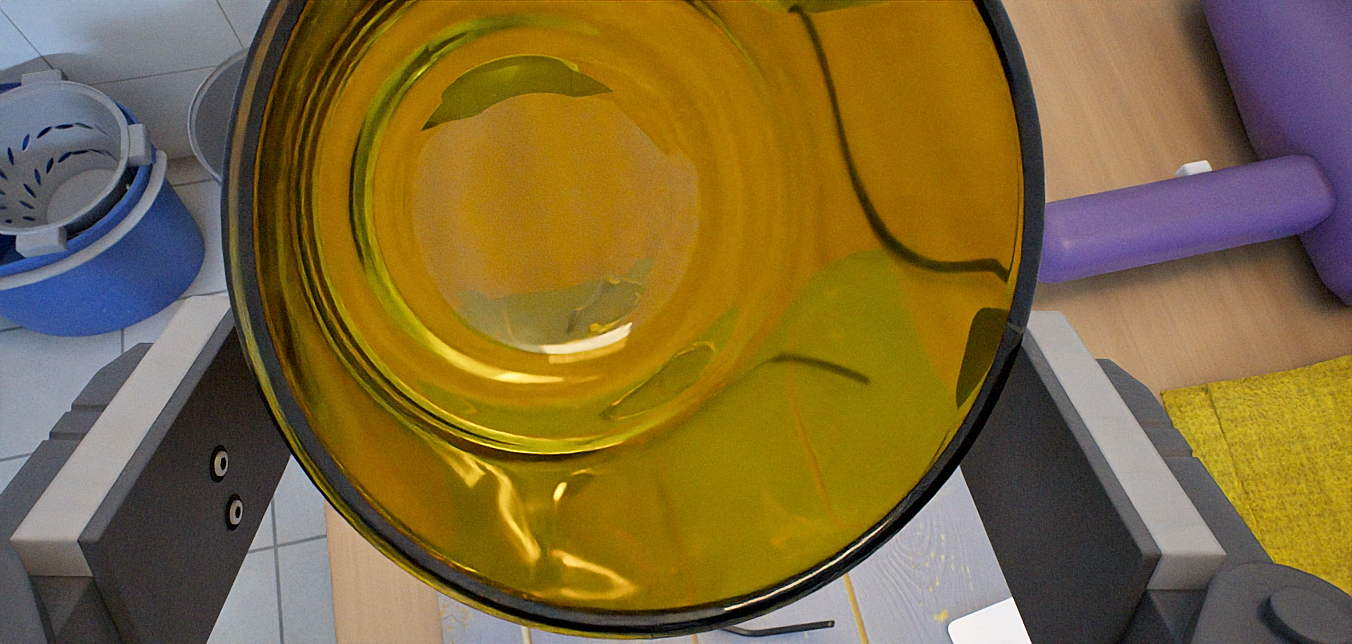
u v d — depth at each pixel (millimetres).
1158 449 88
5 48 1231
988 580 427
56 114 1247
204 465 88
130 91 1353
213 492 90
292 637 1248
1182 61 544
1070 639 84
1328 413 457
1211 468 448
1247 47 496
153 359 89
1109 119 527
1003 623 419
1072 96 532
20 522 77
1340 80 458
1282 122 477
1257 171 457
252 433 99
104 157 1305
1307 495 442
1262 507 440
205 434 88
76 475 76
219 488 92
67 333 1377
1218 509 82
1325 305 488
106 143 1280
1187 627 71
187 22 1258
